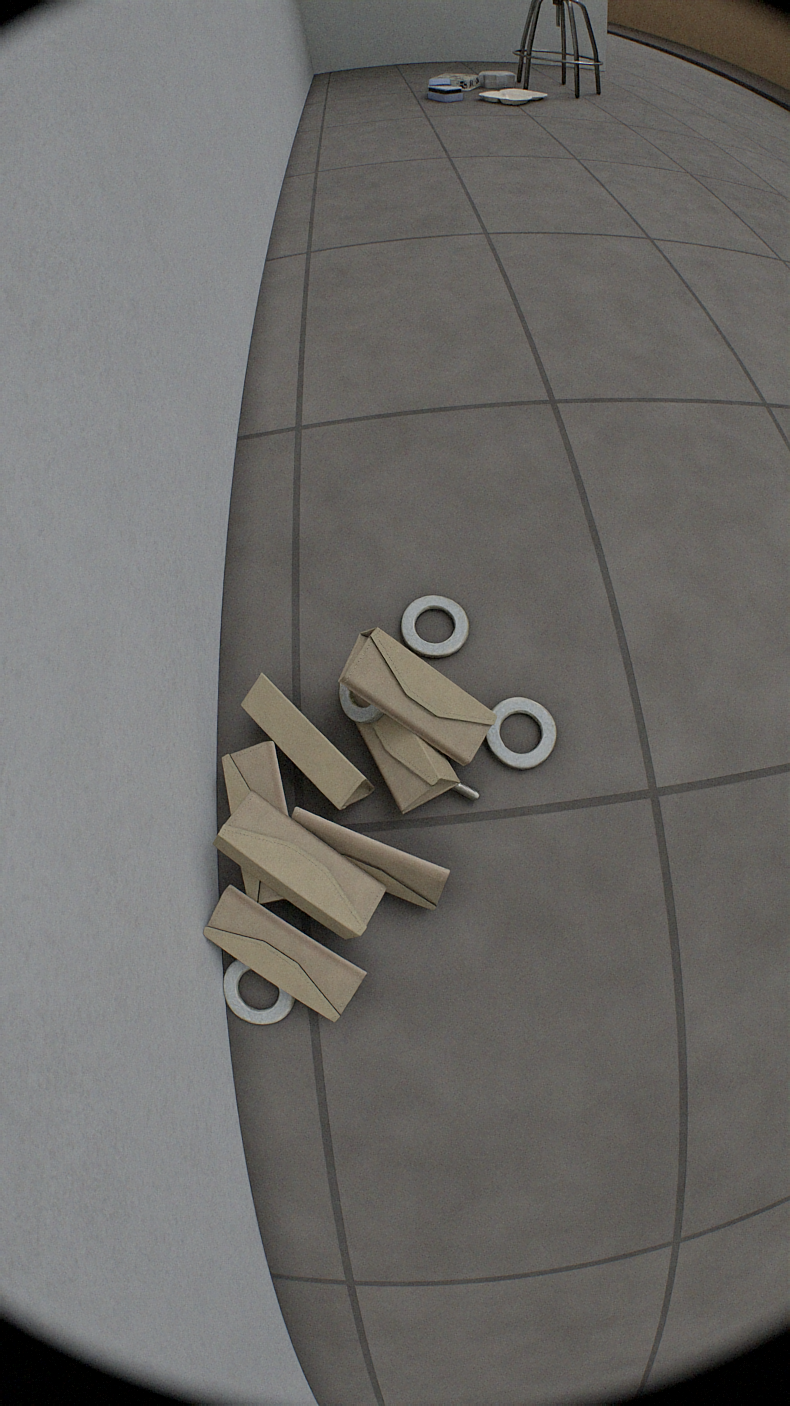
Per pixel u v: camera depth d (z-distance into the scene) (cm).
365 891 53.2
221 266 75.5
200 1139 40.6
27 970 27.0
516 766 61.6
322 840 55.8
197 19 44.7
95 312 40.2
